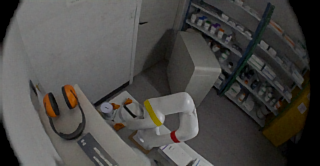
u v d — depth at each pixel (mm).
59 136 404
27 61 665
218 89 2629
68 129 432
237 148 1848
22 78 385
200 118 2148
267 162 1644
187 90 1816
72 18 939
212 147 1840
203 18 2094
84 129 449
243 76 2018
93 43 1299
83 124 428
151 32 2057
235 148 1847
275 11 1352
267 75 1651
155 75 2587
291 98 1545
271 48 1432
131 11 1393
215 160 1703
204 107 2299
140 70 2522
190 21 2235
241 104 2268
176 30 2414
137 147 877
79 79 1431
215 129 2048
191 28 2488
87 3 955
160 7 1816
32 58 817
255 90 1975
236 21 1933
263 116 2026
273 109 1767
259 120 2086
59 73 1158
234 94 2284
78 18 986
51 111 401
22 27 592
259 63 1682
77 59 1255
